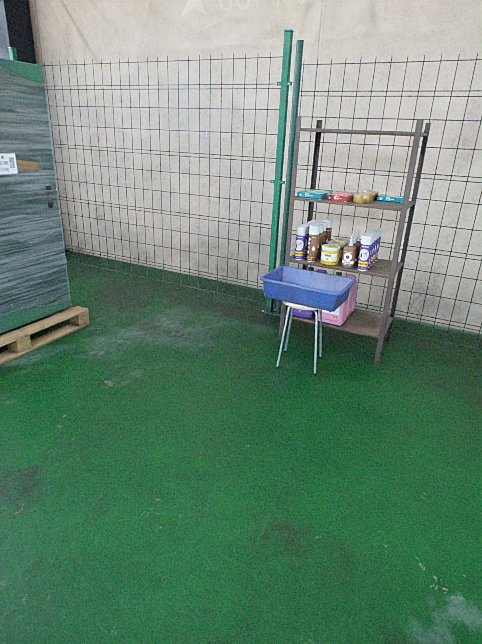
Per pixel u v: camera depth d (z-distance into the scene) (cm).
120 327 322.8
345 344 311.7
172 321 337.0
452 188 312.8
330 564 149.9
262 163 371.5
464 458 203.5
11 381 248.7
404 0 289.8
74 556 148.8
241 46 347.3
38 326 287.6
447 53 288.7
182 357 283.7
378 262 291.3
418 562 152.0
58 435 206.8
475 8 274.6
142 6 373.9
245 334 320.4
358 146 332.1
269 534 160.2
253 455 199.5
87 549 151.4
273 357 288.8
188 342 304.3
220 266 425.2
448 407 242.4
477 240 316.3
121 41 394.4
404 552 155.5
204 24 354.9
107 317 339.0
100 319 334.9
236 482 183.5
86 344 295.2
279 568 147.8
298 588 141.5
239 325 335.2
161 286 412.2
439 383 266.3
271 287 257.6
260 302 383.4
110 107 423.6
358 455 202.4
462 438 217.3
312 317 299.0
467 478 191.4
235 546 155.0
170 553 151.3
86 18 402.8
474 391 259.4
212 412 229.0
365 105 321.1
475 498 180.7
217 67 362.3
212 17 350.4
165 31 372.5
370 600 138.8
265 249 397.0
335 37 315.6
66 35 419.7
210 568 146.7
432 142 309.3
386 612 135.4
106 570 144.5
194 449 201.6
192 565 147.5
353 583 143.9
